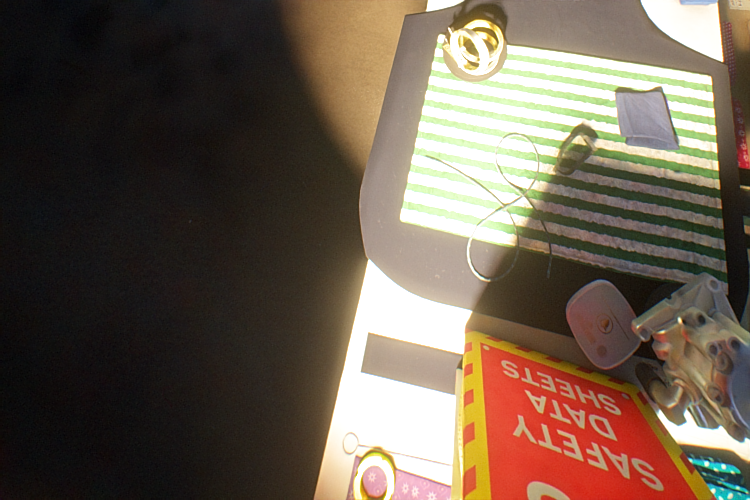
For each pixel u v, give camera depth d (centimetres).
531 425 32.4
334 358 106.9
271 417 102.8
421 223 51.5
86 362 110.6
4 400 108.4
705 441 41.6
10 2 163.6
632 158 52.9
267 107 137.1
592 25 61.5
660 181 51.5
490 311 47.4
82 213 127.1
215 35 150.3
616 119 55.1
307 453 99.4
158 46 150.1
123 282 118.1
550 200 51.6
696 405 37.7
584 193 51.6
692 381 37.4
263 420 102.7
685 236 48.8
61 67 149.4
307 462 98.7
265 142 132.2
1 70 150.7
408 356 46.3
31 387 109.2
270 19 151.4
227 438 101.7
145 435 103.2
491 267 49.3
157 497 98.1
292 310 112.1
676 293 42.4
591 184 52.0
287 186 126.0
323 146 130.3
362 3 151.4
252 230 121.4
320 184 125.5
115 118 139.5
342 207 122.3
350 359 46.6
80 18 157.8
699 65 57.7
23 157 136.1
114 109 140.9
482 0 64.7
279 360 107.6
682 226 49.3
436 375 45.4
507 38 61.7
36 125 140.6
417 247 50.8
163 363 109.2
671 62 58.2
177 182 128.9
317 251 117.8
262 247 119.3
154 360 109.7
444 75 59.5
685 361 38.3
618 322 44.9
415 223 51.6
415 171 54.2
